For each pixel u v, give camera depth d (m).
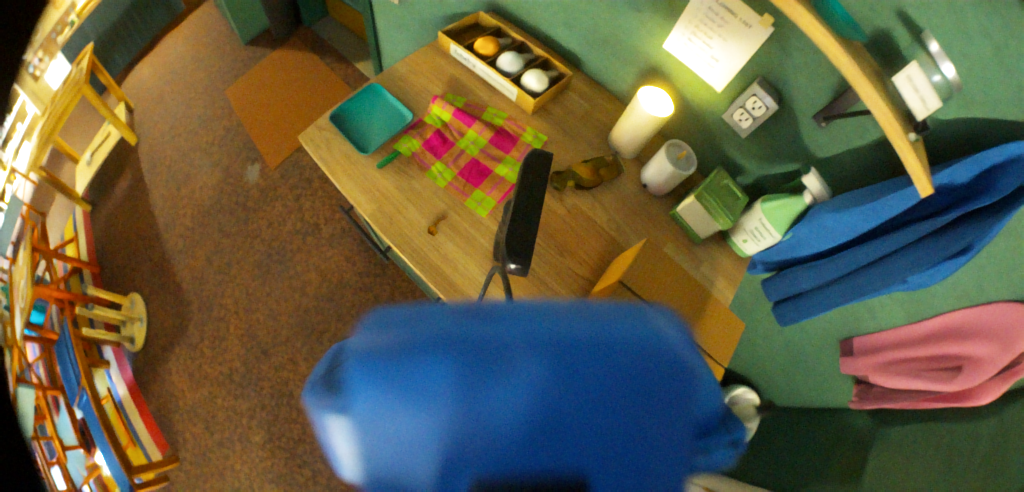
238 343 1.112
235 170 1.315
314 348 1.208
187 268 1.115
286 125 1.442
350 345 0.052
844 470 0.648
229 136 1.350
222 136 1.339
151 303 0.989
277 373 1.130
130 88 1.180
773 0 0.250
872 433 0.644
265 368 1.120
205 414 0.950
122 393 0.750
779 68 0.435
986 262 0.238
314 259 1.312
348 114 0.597
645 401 0.053
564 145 0.677
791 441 0.970
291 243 1.304
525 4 0.693
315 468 1.047
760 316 0.920
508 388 0.051
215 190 1.259
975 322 0.284
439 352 0.051
